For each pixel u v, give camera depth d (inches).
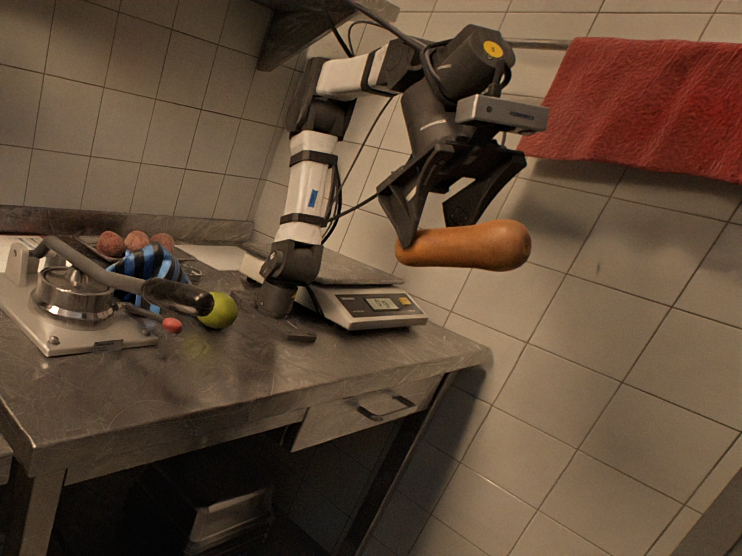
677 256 35.64
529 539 43.11
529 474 42.92
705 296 34.68
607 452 38.98
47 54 42.76
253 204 63.34
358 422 38.45
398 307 43.00
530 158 41.95
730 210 33.65
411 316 42.93
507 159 23.46
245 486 51.51
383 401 39.28
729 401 34.04
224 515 49.32
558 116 37.61
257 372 30.23
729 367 33.98
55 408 22.81
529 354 42.57
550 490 41.88
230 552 51.74
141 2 45.08
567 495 40.99
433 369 38.85
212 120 54.60
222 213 61.18
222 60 52.08
